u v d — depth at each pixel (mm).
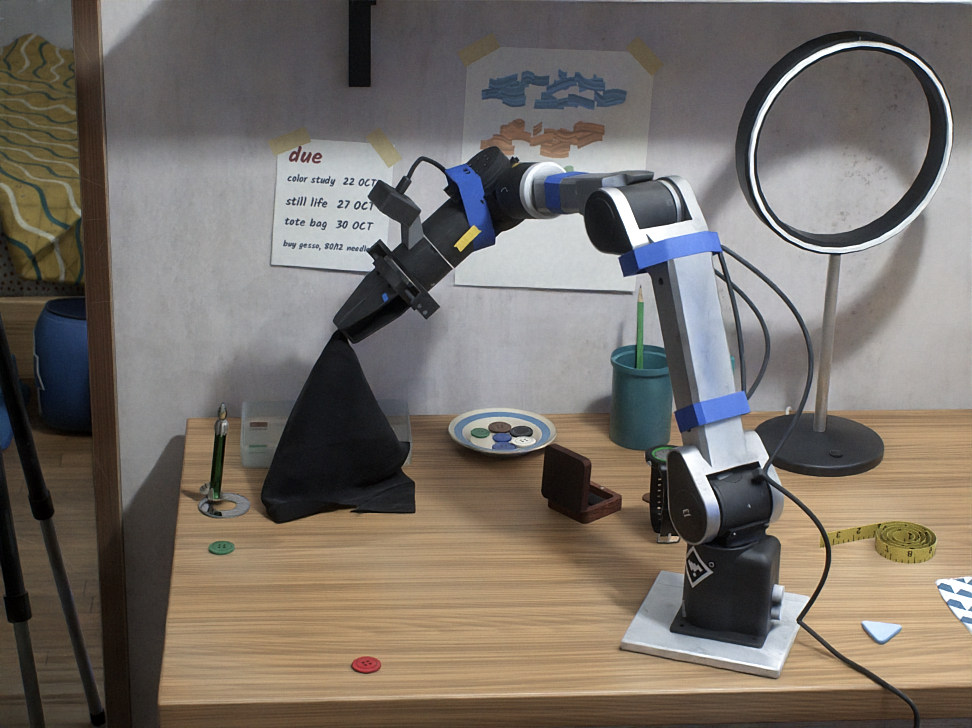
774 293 2580
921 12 2464
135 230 2485
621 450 2499
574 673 2042
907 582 2224
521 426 2529
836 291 2438
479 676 2033
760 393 2628
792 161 2519
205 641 2079
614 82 2465
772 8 2448
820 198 2539
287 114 2448
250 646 2073
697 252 2053
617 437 2508
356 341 2310
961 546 2300
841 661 2075
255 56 2420
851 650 2094
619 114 2479
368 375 2577
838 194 2539
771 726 2072
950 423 2592
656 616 2123
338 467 2349
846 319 2600
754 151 2338
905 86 2496
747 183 2351
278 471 2326
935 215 2559
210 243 2498
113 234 2485
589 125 2481
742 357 2078
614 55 2453
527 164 2246
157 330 2533
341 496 2363
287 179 2476
